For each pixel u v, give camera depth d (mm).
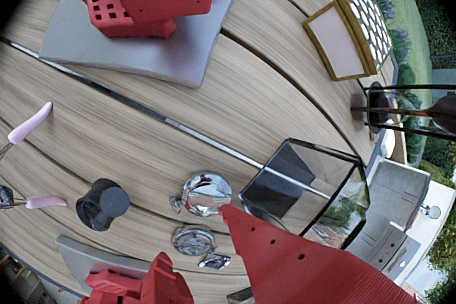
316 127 138
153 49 70
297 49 110
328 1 100
